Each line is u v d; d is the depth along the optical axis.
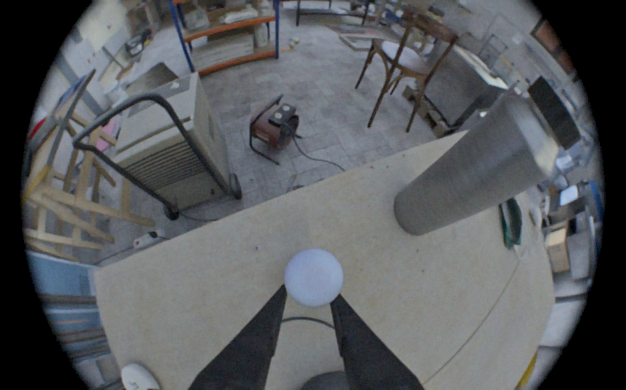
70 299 0.254
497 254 0.278
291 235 0.254
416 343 0.208
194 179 0.724
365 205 0.283
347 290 0.234
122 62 1.560
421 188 0.214
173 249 0.223
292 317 0.214
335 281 0.110
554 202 1.182
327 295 0.107
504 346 0.193
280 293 0.140
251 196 1.036
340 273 0.115
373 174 0.306
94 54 0.828
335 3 3.016
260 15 1.161
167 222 0.911
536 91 0.058
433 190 0.191
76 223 0.438
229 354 0.063
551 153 0.062
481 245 0.281
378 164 0.315
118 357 0.127
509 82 1.504
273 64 1.547
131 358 0.136
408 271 0.251
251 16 1.082
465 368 0.183
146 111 0.504
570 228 0.729
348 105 1.406
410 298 0.236
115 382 0.226
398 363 0.058
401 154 0.331
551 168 0.067
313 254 0.117
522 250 0.291
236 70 1.473
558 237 0.856
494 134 0.102
